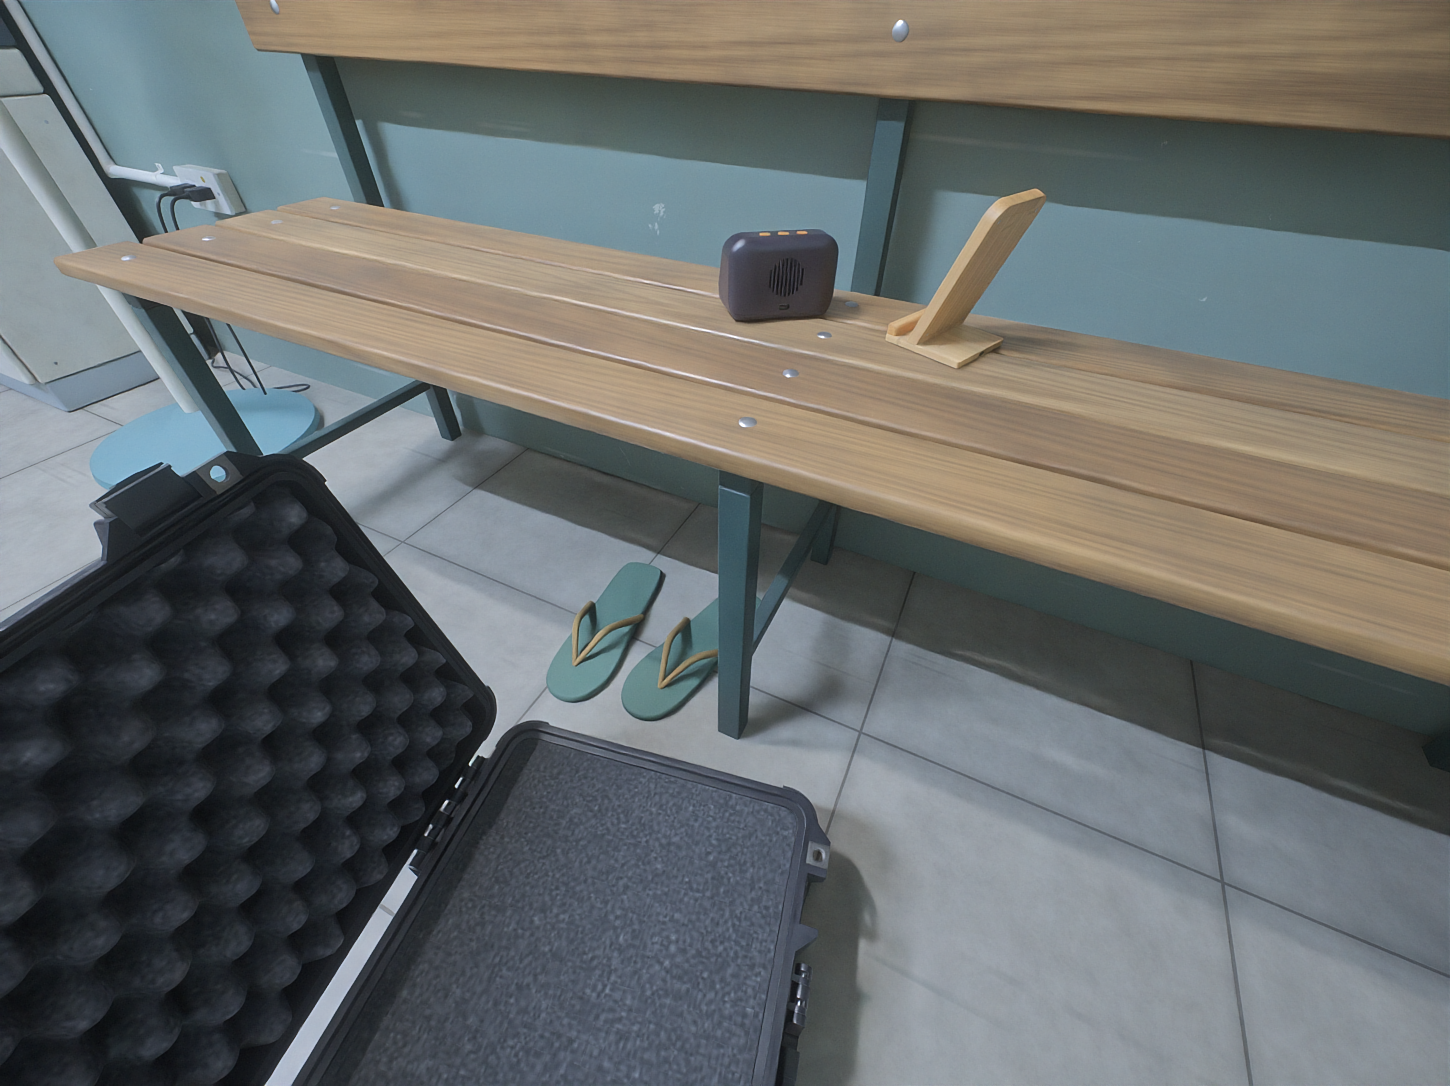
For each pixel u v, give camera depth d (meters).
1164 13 0.436
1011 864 0.630
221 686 0.390
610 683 0.787
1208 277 0.574
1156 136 0.530
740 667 0.625
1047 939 0.579
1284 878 0.626
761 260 0.555
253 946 0.406
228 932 0.376
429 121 0.841
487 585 0.914
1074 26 0.460
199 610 0.363
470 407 1.201
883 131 0.571
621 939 0.469
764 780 0.693
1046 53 0.476
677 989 0.446
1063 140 0.559
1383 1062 0.516
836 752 0.721
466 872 0.502
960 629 0.870
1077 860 0.635
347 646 0.463
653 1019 0.432
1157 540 0.361
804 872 0.504
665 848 0.520
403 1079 0.405
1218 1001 0.546
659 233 0.793
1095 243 0.596
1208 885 0.619
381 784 0.478
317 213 0.864
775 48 0.552
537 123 0.773
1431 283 0.512
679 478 1.064
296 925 0.407
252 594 0.404
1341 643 0.318
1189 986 0.554
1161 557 0.349
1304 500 0.395
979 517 0.373
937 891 0.609
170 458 1.084
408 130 0.865
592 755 0.583
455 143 0.844
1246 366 0.548
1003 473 0.410
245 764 0.387
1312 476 0.416
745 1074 0.411
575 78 0.718
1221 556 0.351
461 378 0.503
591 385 0.491
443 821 0.526
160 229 1.292
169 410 1.217
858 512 0.935
